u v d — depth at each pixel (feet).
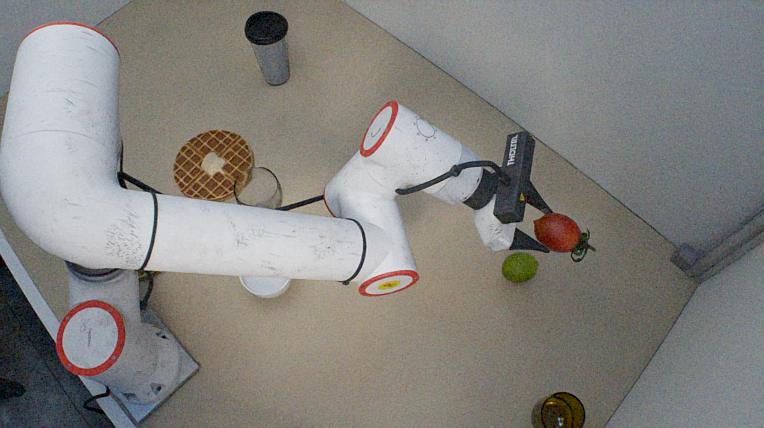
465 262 3.428
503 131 3.884
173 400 3.004
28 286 3.297
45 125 1.408
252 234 1.786
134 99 3.985
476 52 3.696
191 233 1.642
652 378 2.844
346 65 4.140
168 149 3.780
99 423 5.347
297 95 4.003
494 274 3.394
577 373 3.114
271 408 3.005
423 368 3.126
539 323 3.253
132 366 2.555
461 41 3.729
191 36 4.280
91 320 2.462
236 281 3.347
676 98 2.711
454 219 3.563
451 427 2.974
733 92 2.409
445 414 3.007
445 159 2.162
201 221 1.674
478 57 3.718
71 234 1.411
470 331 3.229
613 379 3.095
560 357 3.158
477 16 3.433
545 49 3.200
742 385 1.771
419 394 3.058
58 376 5.553
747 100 2.373
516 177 2.149
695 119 2.703
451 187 2.212
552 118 3.590
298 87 4.037
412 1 3.803
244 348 3.159
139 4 4.471
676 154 2.971
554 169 3.748
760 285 2.301
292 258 1.895
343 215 2.351
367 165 2.236
